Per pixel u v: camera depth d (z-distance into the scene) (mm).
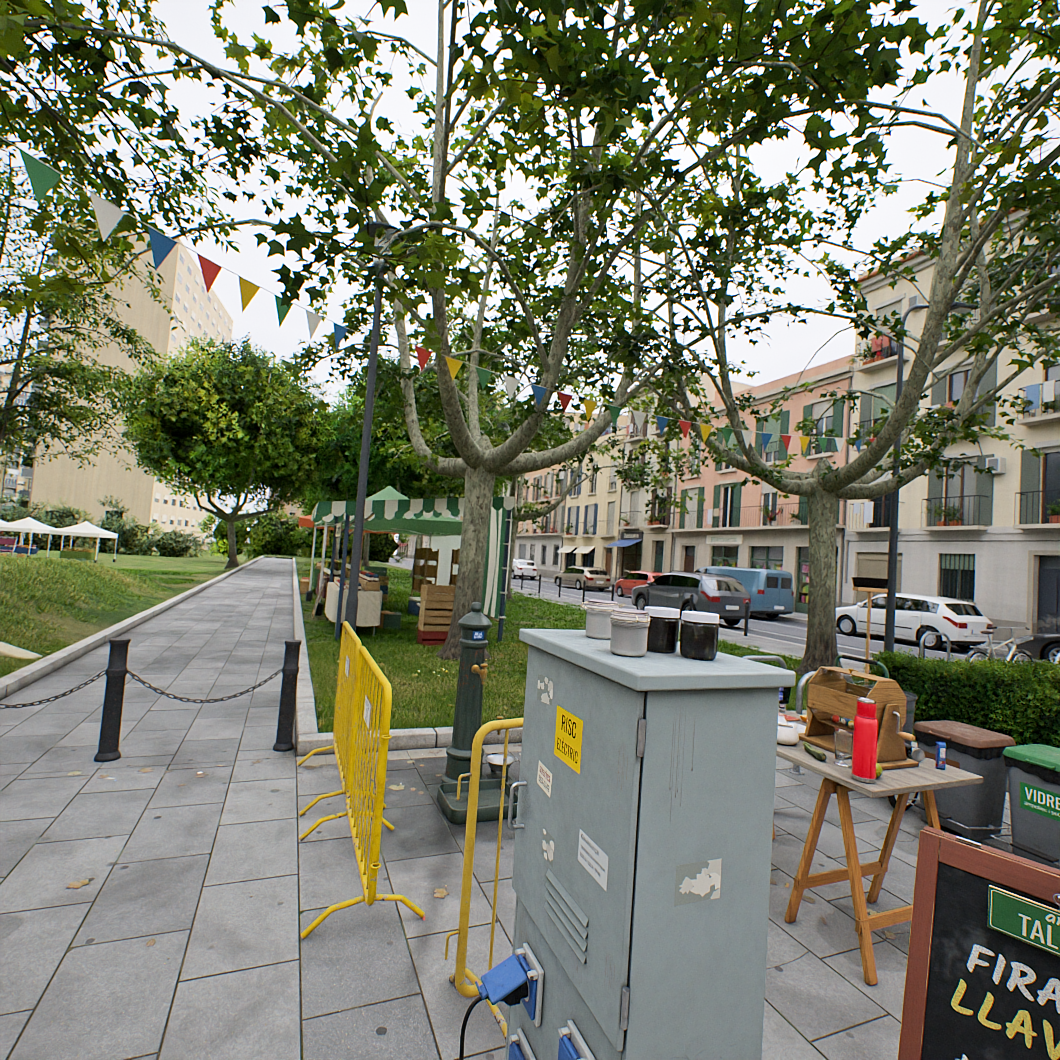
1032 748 3452
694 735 1012
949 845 1460
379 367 8967
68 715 4743
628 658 1097
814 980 2241
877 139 4097
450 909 2524
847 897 2847
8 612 7275
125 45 4994
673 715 995
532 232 5051
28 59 7503
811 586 8743
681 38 6323
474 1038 1859
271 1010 1913
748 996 1047
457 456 9128
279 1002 1949
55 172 3463
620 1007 948
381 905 2518
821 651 8532
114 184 5042
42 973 2001
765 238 8688
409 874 2773
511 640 10025
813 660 8545
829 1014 2071
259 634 9470
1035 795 3269
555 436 13988
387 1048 1800
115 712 3897
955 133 6730
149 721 4739
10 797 3261
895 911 2366
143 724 4655
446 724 4901
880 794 2241
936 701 5832
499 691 6095
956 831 3622
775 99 4649
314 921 2284
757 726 1068
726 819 1036
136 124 4592
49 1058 1684
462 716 3842
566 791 1179
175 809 3259
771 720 1081
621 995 949
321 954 2191
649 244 6712
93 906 2374
